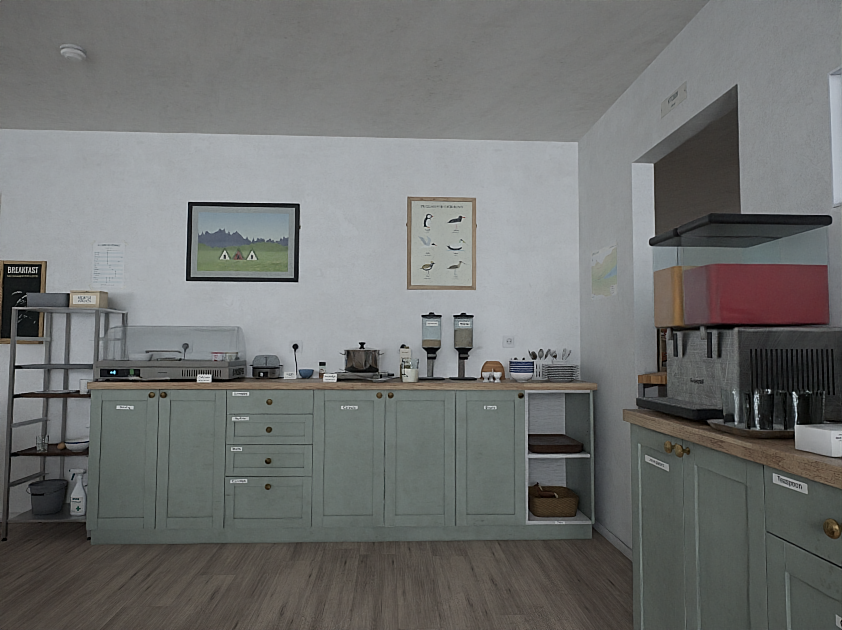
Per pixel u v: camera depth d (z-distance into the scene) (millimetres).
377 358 3626
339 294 3913
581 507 3573
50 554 3140
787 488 1189
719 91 2319
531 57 2875
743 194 2156
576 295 3993
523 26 2598
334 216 3942
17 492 3738
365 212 3954
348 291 3917
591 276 3757
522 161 4029
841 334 1599
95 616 2425
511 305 3966
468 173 4005
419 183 3984
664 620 1726
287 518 3294
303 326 3889
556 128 3805
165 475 3275
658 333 7706
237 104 3453
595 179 3704
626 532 3181
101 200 3872
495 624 2373
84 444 3513
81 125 3796
